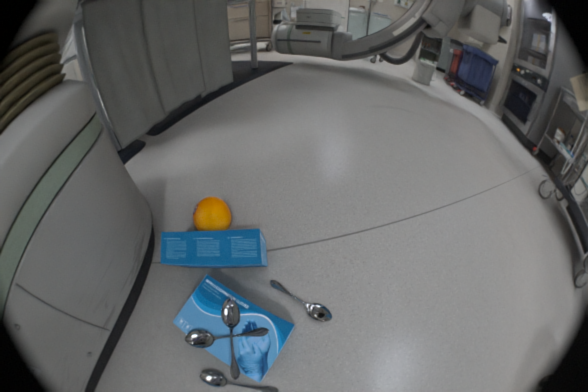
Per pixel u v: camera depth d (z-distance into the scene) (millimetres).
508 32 702
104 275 215
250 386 221
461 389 148
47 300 85
